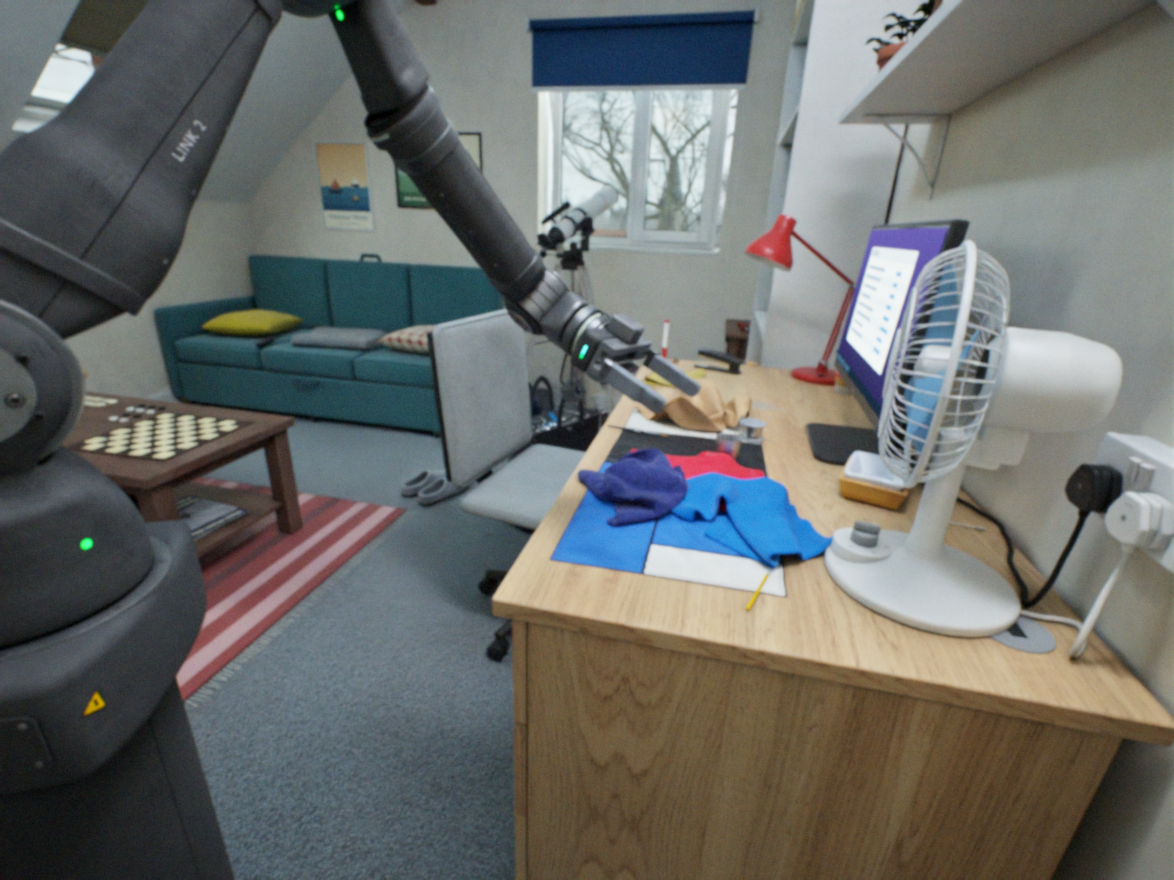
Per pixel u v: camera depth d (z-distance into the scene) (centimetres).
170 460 161.6
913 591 63.1
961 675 54.5
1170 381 57.0
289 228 380.5
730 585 66.9
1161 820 52.0
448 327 135.1
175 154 39.2
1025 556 78.0
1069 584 68.4
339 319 370.2
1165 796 51.9
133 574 42.7
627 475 87.3
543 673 66.4
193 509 195.5
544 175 340.8
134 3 232.3
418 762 123.8
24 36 205.4
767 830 66.6
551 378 373.0
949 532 81.4
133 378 320.4
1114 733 51.2
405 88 49.7
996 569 72.6
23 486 36.7
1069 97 80.8
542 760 71.5
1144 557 57.6
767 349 184.8
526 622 64.7
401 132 51.3
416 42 321.7
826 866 66.3
